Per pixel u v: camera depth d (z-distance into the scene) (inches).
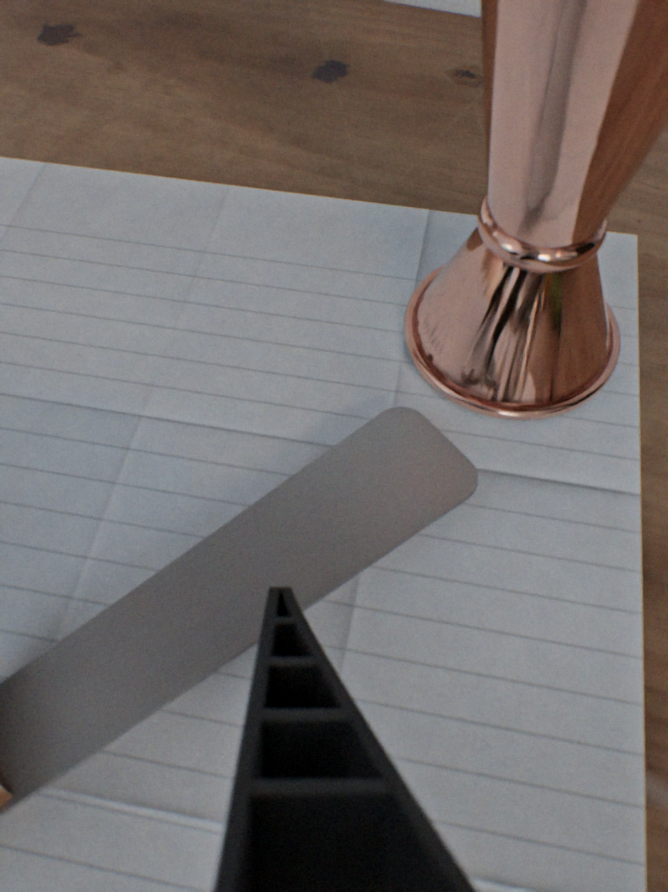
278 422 6.51
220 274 7.40
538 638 5.52
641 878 4.74
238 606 5.34
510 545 5.90
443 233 7.65
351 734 3.53
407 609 5.64
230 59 9.26
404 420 6.20
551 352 6.12
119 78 9.09
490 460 6.29
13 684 5.03
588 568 5.79
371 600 5.68
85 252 7.57
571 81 4.17
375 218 7.77
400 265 7.43
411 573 5.79
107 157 8.36
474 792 5.00
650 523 6.01
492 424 6.47
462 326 6.25
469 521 6.01
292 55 9.29
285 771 3.63
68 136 8.55
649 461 6.30
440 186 8.05
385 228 7.69
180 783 5.05
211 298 7.24
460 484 5.89
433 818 4.92
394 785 3.06
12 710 4.94
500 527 5.98
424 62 9.18
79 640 5.19
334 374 6.76
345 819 3.06
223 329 7.04
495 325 6.05
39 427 6.51
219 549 5.57
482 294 6.00
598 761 5.09
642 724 5.21
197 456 6.34
